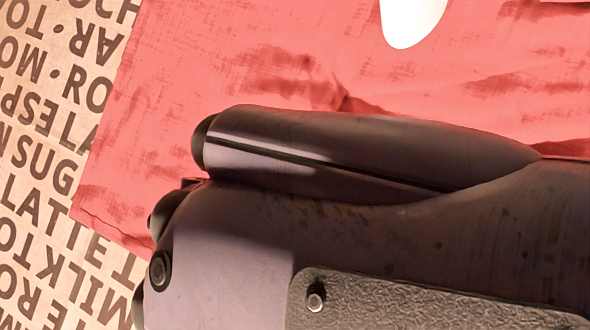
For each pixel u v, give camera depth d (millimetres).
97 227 334
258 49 296
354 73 272
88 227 338
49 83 361
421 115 257
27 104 369
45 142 359
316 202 65
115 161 331
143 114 325
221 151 76
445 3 241
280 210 66
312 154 66
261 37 296
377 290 52
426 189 57
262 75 294
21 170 367
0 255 370
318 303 55
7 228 368
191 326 69
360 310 53
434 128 63
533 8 240
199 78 310
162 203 85
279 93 289
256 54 296
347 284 54
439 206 55
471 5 251
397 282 51
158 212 84
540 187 50
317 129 68
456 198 54
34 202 359
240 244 66
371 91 268
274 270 61
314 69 281
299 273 58
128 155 328
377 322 51
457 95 251
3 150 375
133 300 87
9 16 383
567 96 232
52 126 357
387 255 54
